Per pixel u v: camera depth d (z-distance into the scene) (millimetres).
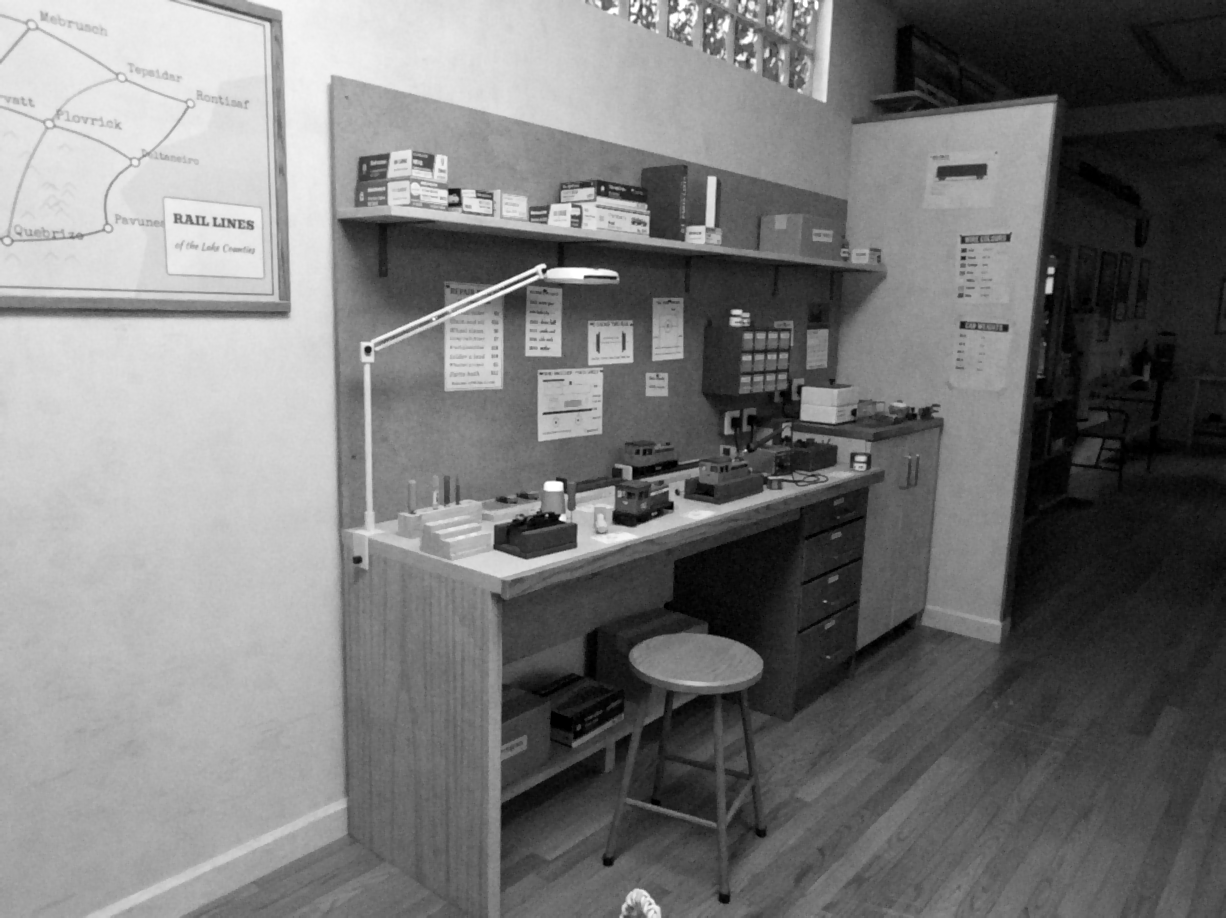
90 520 1693
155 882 1883
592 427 2730
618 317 2762
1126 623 3962
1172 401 10111
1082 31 4188
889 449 3312
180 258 1753
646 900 1474
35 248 1561
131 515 1750
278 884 2038
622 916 1610
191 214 1759
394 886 2044
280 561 2012
